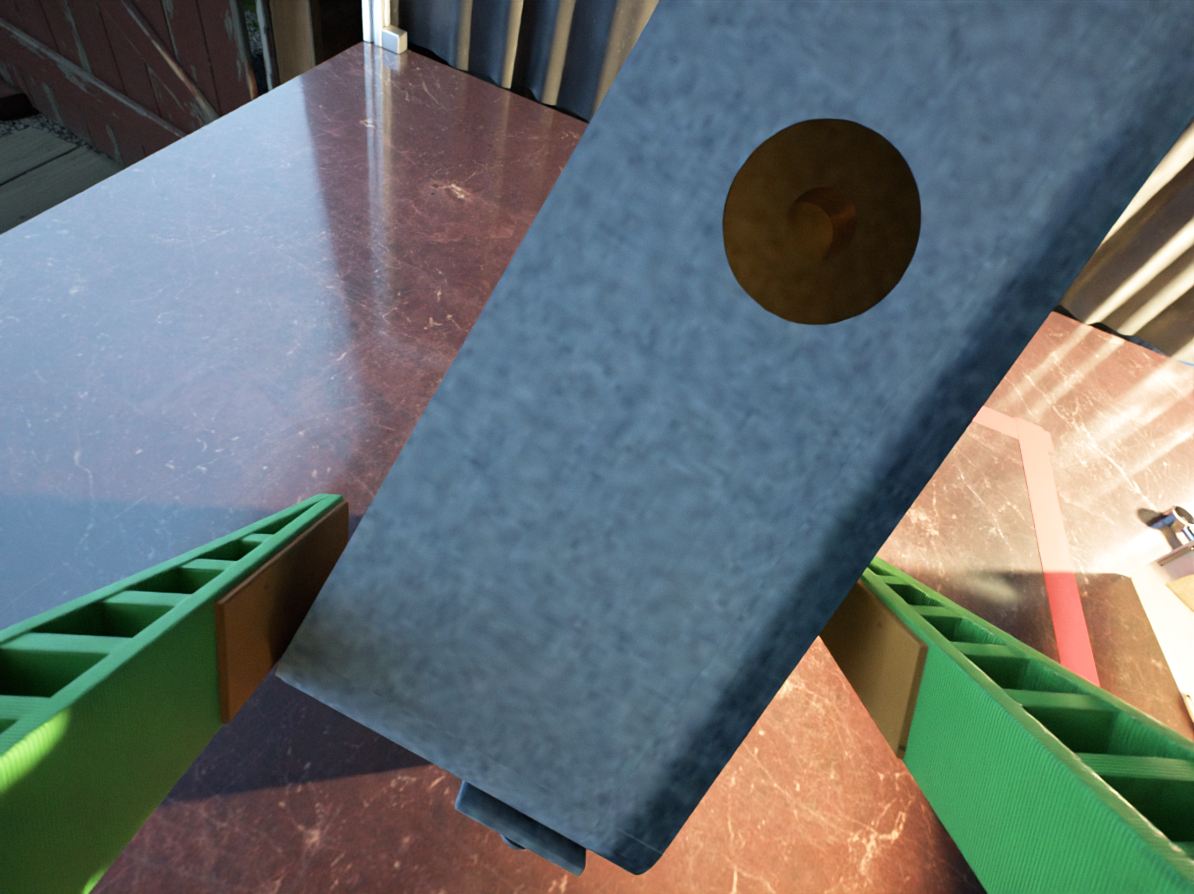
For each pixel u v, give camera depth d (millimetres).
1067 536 731
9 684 59
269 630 82
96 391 546
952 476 746
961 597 639
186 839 383
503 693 82
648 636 80
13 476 487
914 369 75
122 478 506
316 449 563
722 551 78
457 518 78
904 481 77
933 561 659
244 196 742
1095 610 672
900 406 76
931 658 74
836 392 75
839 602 79
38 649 58
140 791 60
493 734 82
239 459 540
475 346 75
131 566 468
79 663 59
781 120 71
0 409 516
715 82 70
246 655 76
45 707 51
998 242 73
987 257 73
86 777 53
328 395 601
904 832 487
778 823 468
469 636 80
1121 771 54
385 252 743
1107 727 64
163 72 1528
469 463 77
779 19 69
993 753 62
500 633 80
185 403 560
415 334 676
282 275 681
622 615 80
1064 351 982
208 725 71
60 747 50
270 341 623
